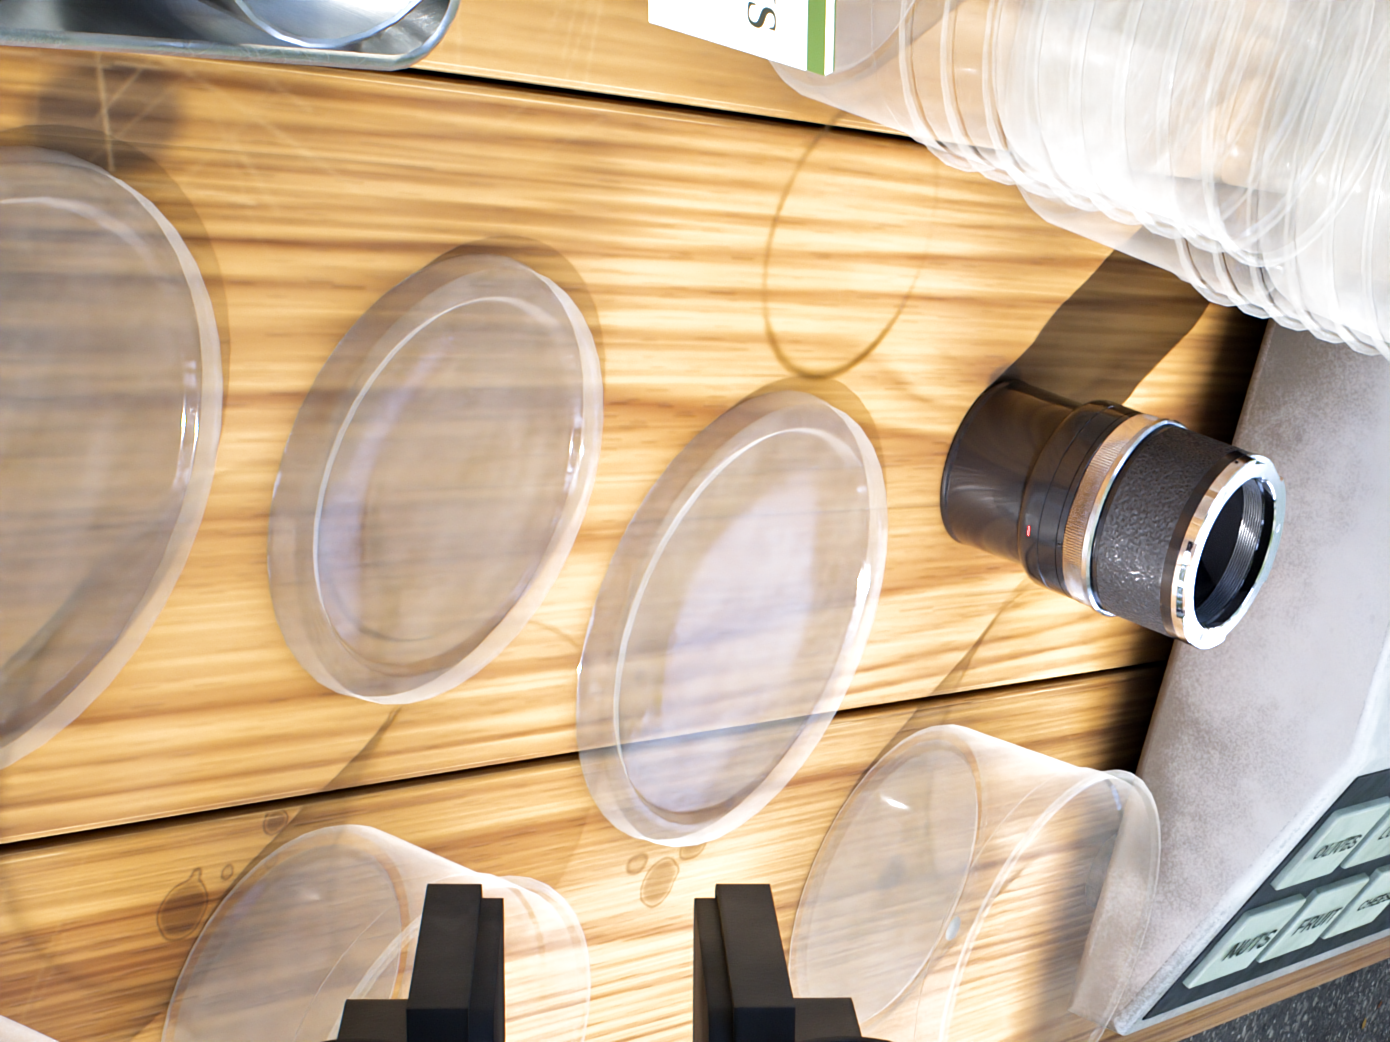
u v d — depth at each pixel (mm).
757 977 264
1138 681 1022
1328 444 965
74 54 525
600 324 694
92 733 594
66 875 601
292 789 657
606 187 677
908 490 845
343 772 670
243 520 612
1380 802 1023
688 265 716
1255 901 1009
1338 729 975
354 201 606
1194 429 989
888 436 825
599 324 694
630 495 730
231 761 635
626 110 674
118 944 623
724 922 279
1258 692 985
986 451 852
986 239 832
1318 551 971
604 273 689
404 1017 272
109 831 611
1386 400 956
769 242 742
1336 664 973
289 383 609
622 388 711
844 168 759
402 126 610
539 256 666
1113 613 856
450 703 697
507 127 639
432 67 612
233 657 624
